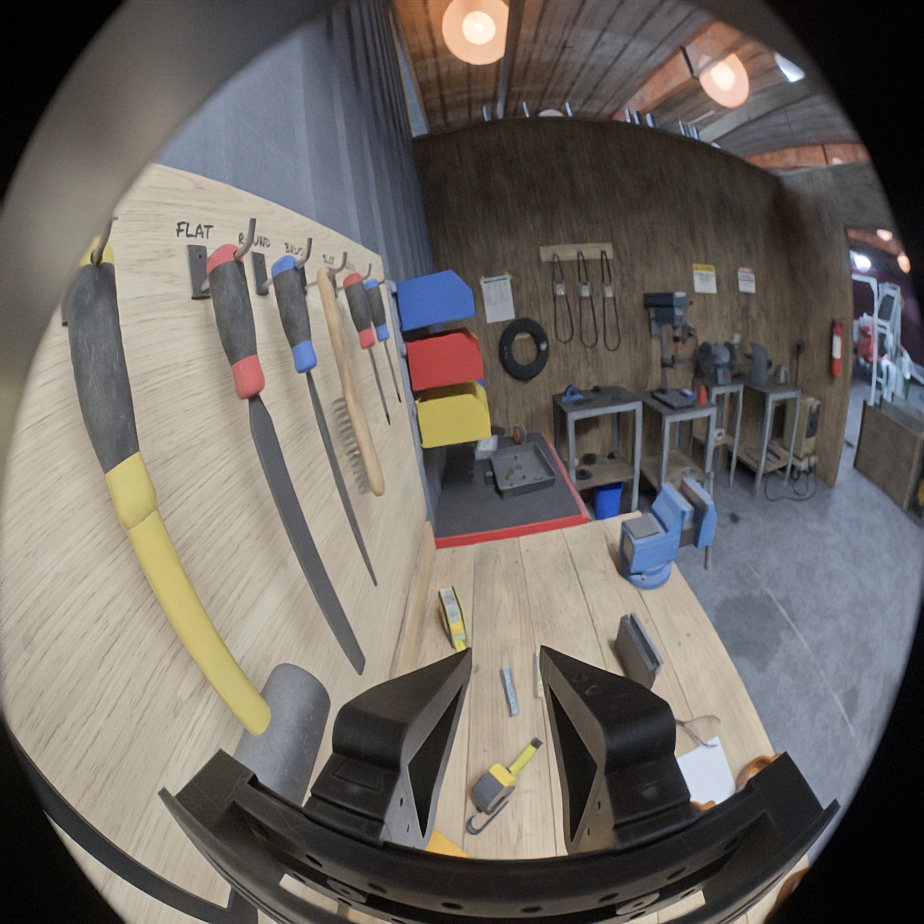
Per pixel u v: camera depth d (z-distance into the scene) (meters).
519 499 1.122
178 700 0.114
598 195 1.735
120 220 0.083
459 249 2.015
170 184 0.120
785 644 0.760
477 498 1.198
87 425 0.066
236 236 0.212
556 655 0.102
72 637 0.052
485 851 0.279
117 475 0.081
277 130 0.295
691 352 2.003
